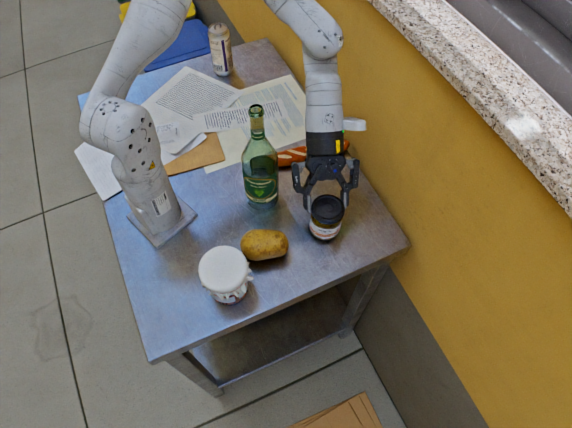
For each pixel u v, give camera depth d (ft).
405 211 2.970
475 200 2.193
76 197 6.384
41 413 4.750
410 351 3.838
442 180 2.411
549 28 1.774
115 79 2.111
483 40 1.956
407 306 3.536
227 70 3.708
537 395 2.243
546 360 2.077
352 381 5.053
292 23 2.309
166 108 3.549
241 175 3.204
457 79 1.816
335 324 4.763
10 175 6.598
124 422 4.746
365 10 2.463
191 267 2.806
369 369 5.130
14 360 5.067
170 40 2.148
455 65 1.848
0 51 8.335
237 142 3.372
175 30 2.123
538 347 2.107
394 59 2.392
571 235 1.663
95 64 8.031
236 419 4.807
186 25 6.347
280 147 3.351
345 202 2.759
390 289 3.753
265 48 3.998
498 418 2.742
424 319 3.319
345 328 4.747
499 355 2.484
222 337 4.666
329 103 2.461
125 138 2.037
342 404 4.839
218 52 3.516
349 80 3.008
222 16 5.671
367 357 5.208
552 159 1.574
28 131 7.105
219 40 3.410
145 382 4.998
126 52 2.061
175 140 3.354
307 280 2.771
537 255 1.896
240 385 5.011
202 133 3.377
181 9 2.096
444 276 2.786
